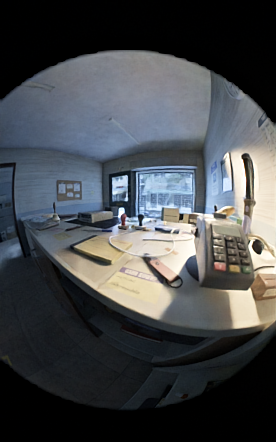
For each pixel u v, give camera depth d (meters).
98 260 0.220
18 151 0.915
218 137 0.614
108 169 3.327
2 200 2.111
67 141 1.515
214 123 0.517
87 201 3.153
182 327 0.072
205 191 1.964
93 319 0.417
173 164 2.056
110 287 0.144
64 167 2.158
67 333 0.513
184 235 0.371
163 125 1.171
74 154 2.274
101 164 3.309
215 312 0.072
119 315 0.158
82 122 1.020
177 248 0.269
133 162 2.554
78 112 0.738
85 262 0.209
